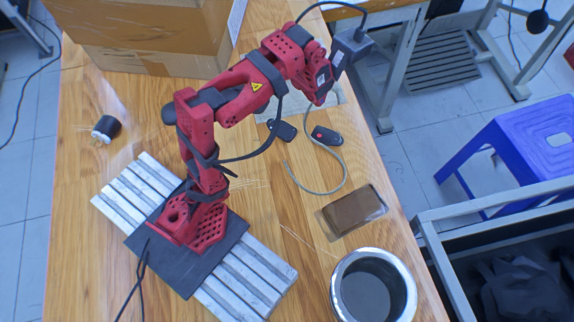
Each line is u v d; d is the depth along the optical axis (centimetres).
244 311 52.8
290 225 62.8
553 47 142.7
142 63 76.3
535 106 109.4
